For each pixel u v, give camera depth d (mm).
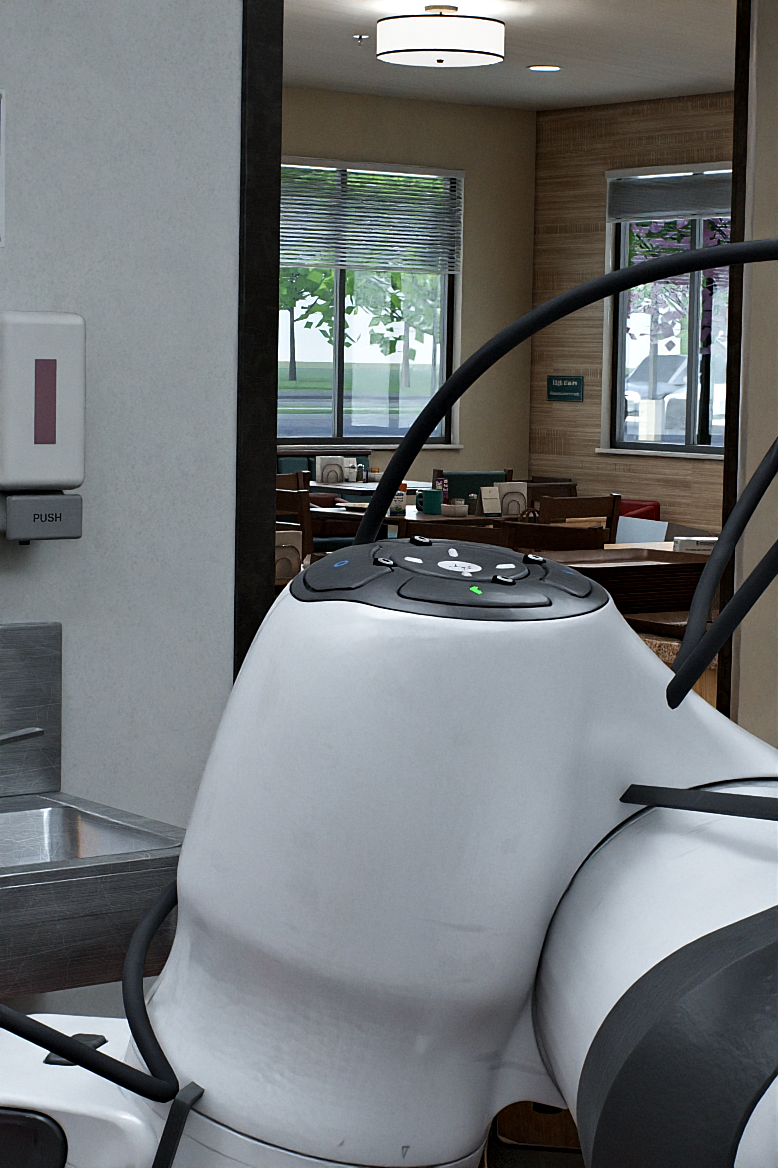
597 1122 496
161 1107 567
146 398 2846
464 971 551
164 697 2893
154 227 2833
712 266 548
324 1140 553
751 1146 475
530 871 554
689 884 530
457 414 13774
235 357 2913
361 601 545
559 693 546
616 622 564
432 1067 560
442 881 542
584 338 13662
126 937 2465
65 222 2765
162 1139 555
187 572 2898
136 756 2877
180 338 2866
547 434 13941
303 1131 552
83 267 2783
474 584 549
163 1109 566
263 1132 553
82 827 2684
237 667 2941
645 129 13209
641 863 553
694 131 12915
